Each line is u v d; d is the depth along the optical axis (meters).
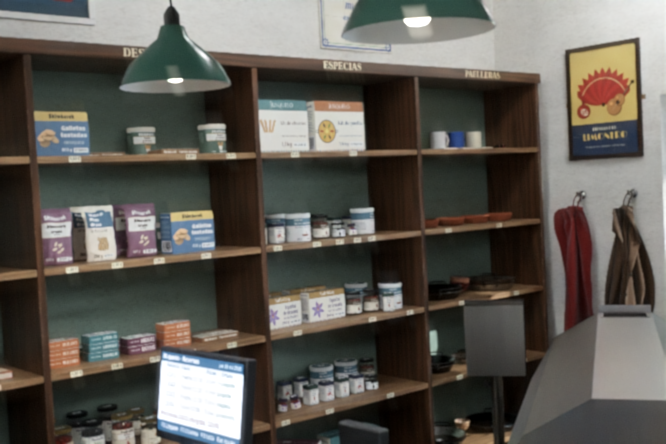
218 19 3.737
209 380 2.455
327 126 3.759
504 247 4.759
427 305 4.037
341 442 1.941
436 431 4.446
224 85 2.363
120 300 3.435
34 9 3.225
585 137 4.477
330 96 4.112
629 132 4.293
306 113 3.693
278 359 3.920
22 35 3.206
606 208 4.423
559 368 2.751
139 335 3.240
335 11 4.139
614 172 4.377
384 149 4.157
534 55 4.685
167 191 3.566
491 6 4.865
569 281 4.471
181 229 3.313
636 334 2.916
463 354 4.527
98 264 3.017
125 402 3.449
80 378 3.331
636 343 2.765
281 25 3.949
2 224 3.077
